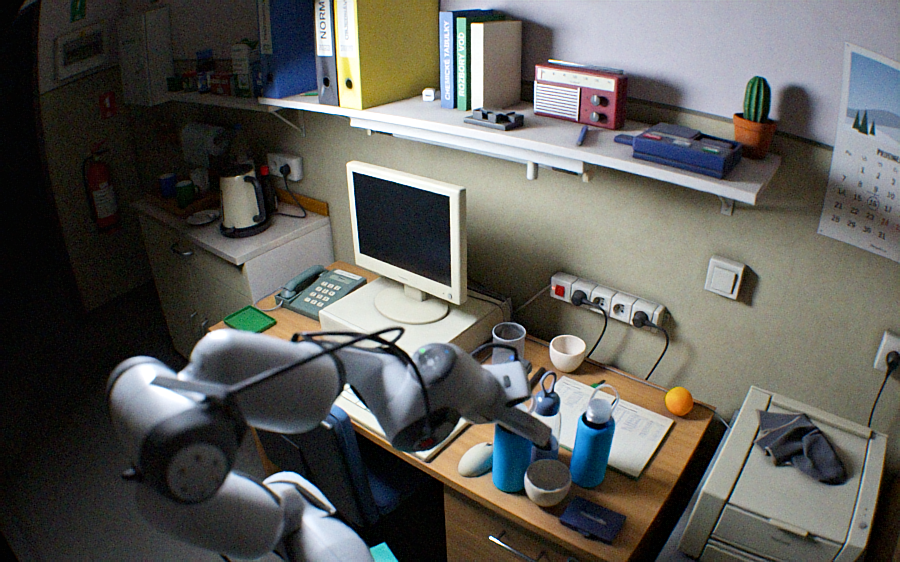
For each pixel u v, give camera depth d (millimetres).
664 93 1168
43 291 3303
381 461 1565
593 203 1394
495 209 1586
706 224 1235
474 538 1255
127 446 527
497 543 1139
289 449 1438
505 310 1606
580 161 1083
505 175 1518
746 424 1039
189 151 2250
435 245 1377
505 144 1170
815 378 1196
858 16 813
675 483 1146
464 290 1406
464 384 827
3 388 2376
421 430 829
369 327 1473
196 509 588
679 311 1367
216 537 610
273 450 1559
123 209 3001
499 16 1271
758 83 964
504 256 1636
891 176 912
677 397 1285
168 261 2245
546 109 1227
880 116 879
